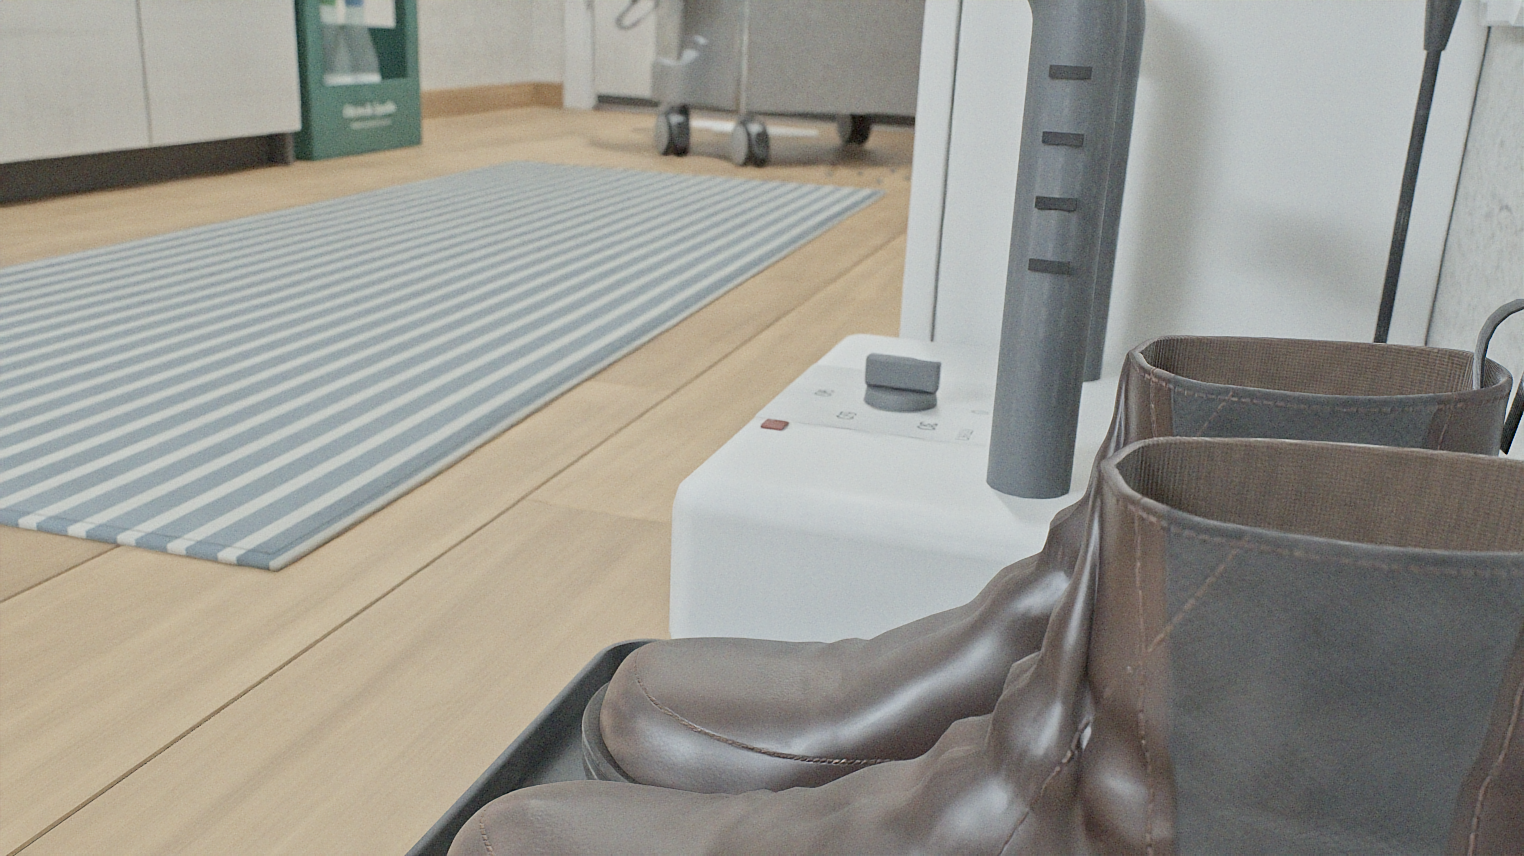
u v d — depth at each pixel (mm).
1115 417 383
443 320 1081
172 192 1672
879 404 607
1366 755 249
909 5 2266
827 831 314
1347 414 338
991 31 711
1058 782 279
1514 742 244
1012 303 492
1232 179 697
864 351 710
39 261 1222
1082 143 464
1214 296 715
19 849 416
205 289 1146
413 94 2251
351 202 1641
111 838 422
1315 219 691
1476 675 242
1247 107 686
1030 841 283
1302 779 254
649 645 453
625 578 627
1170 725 262
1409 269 684
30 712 491
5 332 980
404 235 1442
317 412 834
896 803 308
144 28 1640
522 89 3158
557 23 3170
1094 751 278
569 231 1517
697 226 1594
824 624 505
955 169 736
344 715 498
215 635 554
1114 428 383
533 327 1073
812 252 1486
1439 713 243
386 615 579
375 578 614
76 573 605
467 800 412
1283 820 256
